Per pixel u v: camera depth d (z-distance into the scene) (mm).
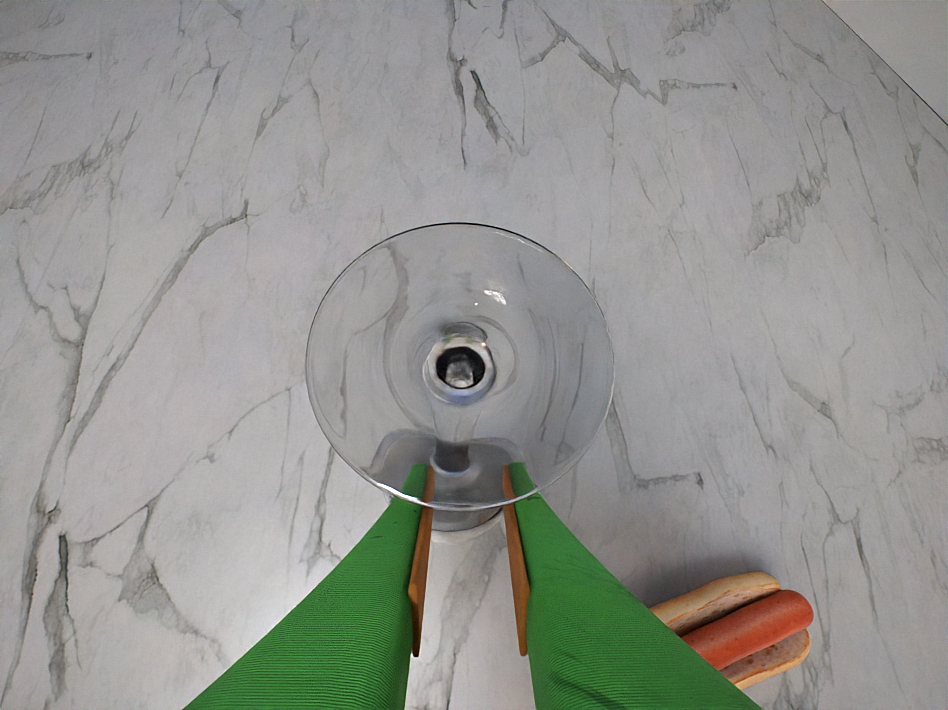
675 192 388
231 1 450
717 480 304
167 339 322
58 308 326
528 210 375
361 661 56
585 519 292
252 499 287
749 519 296
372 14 452
